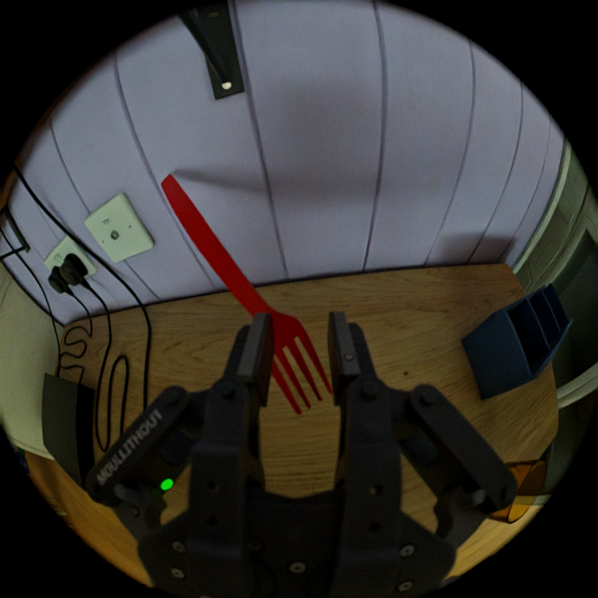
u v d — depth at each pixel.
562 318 0.109
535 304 0.149
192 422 0.052
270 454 0.174
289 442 0.181
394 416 0.051
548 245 0.436
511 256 0.265
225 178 0.162
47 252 0.143
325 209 0.204
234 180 0.165
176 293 0.296
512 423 0.129
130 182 0.134
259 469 0.051
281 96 0.101
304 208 0.202
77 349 0.264
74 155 0.069
